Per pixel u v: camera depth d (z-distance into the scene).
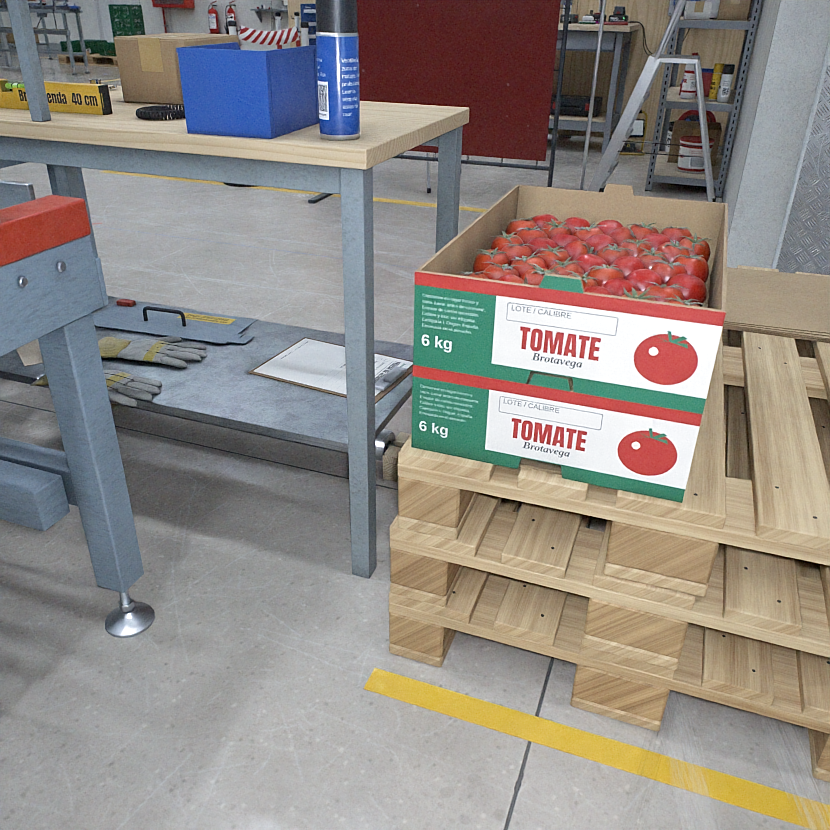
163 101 1.526
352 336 1.294
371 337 1.310
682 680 1.171
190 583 1.525
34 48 1.266
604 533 1.222
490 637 1.264
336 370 1.698
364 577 1.546
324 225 3.903
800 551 1.008
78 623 1.424
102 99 1.377
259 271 3.242
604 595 1.140
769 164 2.924
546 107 3.887
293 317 2.787
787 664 1.202
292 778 1.149
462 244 1.213
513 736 1.221
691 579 1.084
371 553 1.525
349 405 1.362
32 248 1.012
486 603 1.313
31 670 1.324
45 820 1.085
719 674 1.154
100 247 3.510
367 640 1.397
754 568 1.152
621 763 1.179
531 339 1.019
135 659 1.349
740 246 3.092
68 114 1.393
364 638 1.402
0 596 1.484
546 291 0.981
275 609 1.464
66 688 1.291
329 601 1.486
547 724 1.241
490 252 1.235
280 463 1.919
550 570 1.155
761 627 1.069
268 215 4.062
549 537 1.210
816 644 1.051
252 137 1.197
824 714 1.102
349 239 1.213
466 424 1.115
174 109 1.407
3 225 0.963
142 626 1.407
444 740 1.212
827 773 1.149
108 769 1.158
